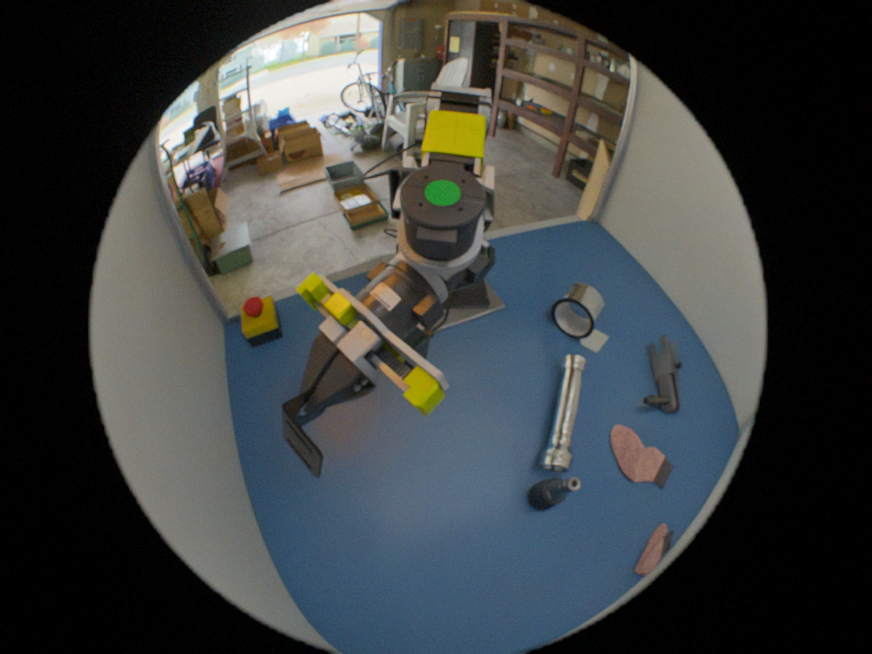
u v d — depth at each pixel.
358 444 0.467
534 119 2.781
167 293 0.341
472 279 0.279
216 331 0.529
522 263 0.726
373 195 2.442
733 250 0.425
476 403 0.518
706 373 0.558
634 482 0.425
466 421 0.499
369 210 2.322
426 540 0.384
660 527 0.352
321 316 0.608
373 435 0.478
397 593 0.328
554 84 2.347
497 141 3.448
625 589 0.280
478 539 0.386
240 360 0.539
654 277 0.736
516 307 0.644
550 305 0.653
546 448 0.438
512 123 3.747
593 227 0.853
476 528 0.396
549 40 2.286
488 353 0.576
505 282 0.685
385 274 0.255
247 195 2.555
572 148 3.152
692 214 0.532
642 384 0.544
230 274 1.916
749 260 0.363
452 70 2.311
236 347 0.555
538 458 0.462
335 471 0.438
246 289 1.837
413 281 0.249
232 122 2.566
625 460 0.440
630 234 0.770
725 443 0.434
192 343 0.401
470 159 0.302
